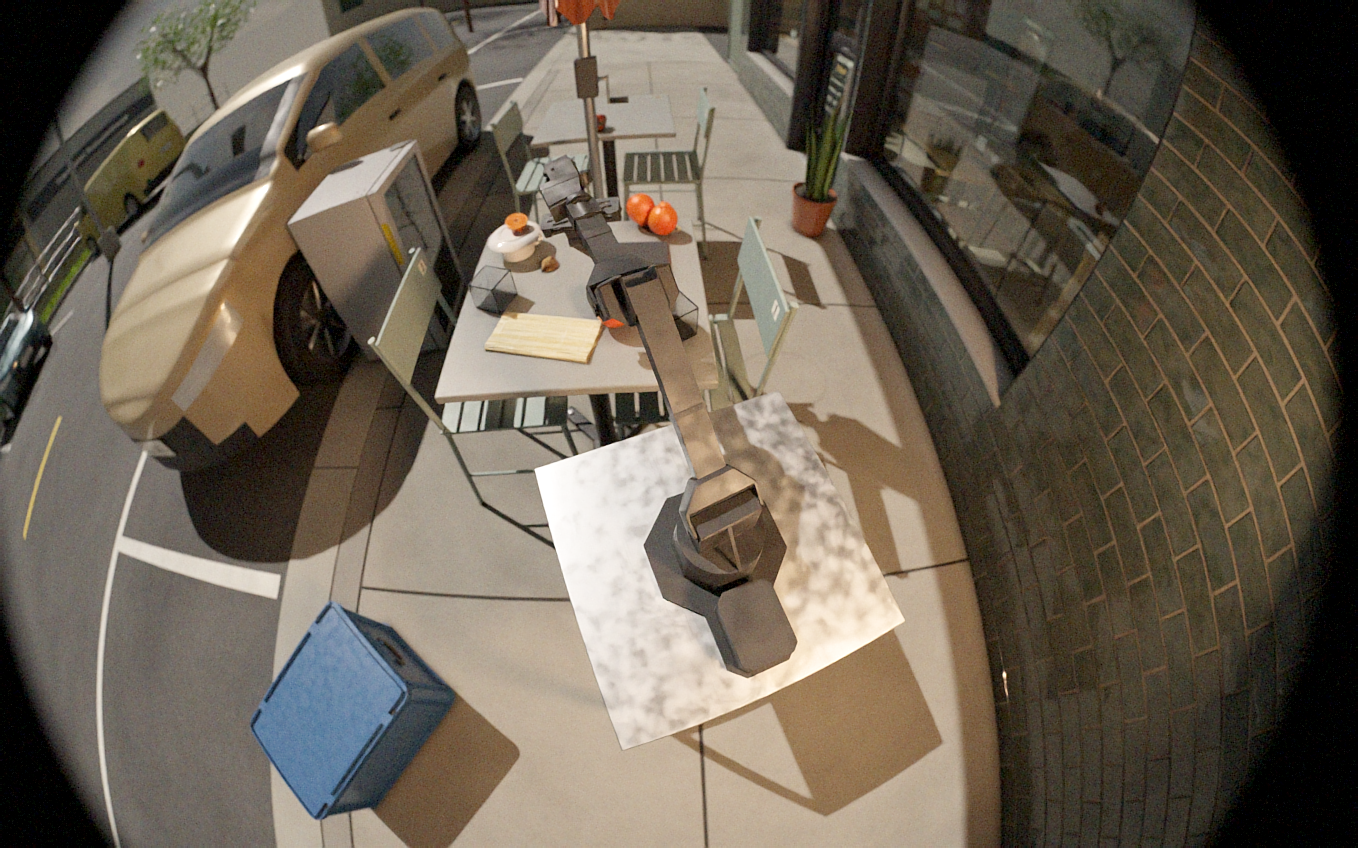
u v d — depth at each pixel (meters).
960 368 1.451
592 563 0.672
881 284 2.012
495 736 1.146
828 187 2.149
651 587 0.652
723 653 0.591
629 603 0.639
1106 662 0.671
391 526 1.508
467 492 1.587
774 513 0.711
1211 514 0.412
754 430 0.792
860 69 1.711
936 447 1.649
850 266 2.266
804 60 2.434
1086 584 0.809
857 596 0.634
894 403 1.781
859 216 2.132
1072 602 0.853
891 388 1.823
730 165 2.887
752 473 0.749
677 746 1.146
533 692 1.228
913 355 1.789
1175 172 0.378
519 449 1.681
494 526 1.519
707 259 2.265
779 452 0.769
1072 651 0.815
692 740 1.155
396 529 1.503
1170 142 0.355
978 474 1.366
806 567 0.663
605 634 0.615
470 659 1.273
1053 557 0.960
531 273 1.092
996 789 0.942
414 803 0.990
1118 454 0.727
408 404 1.803
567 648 1.306
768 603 0.584
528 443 1.695
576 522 0.706
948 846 0.862
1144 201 0.509
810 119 2.845
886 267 1.937
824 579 0.651
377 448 1.687
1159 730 0.407
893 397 1.798
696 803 1.047
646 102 1.820
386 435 1.720
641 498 0.728
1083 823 0.511
